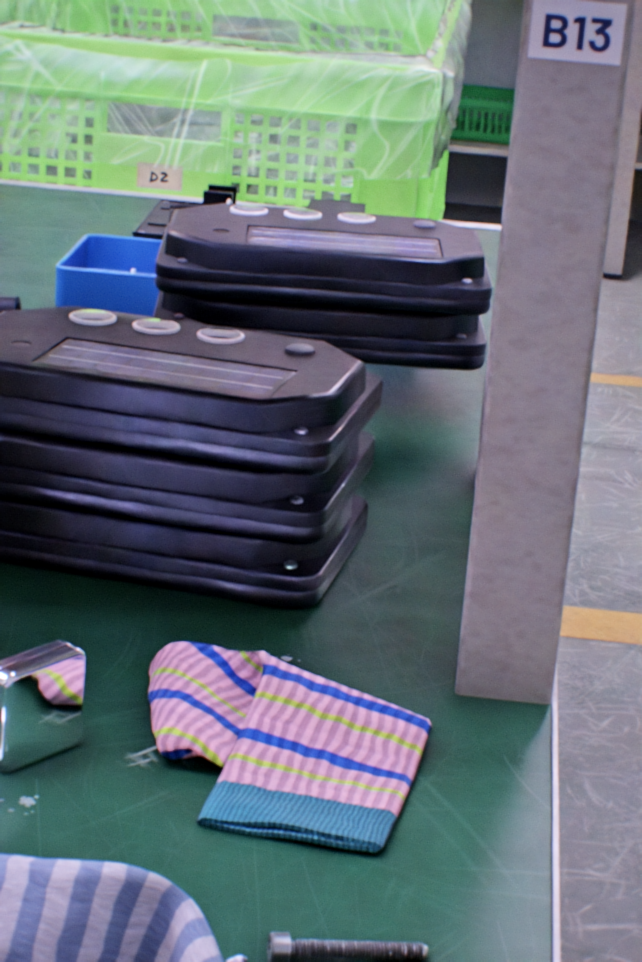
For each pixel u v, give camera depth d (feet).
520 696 2.920
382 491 3.679
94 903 2.089
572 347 2.758
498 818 2.604
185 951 2.073
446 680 2.969
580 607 9.823
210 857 2.465
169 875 2.420
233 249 3.970
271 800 2.572
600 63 2.640
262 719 2.703
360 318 4.018
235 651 2.835
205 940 2.070
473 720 2.856
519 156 2.686
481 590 2.877
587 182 2.688
